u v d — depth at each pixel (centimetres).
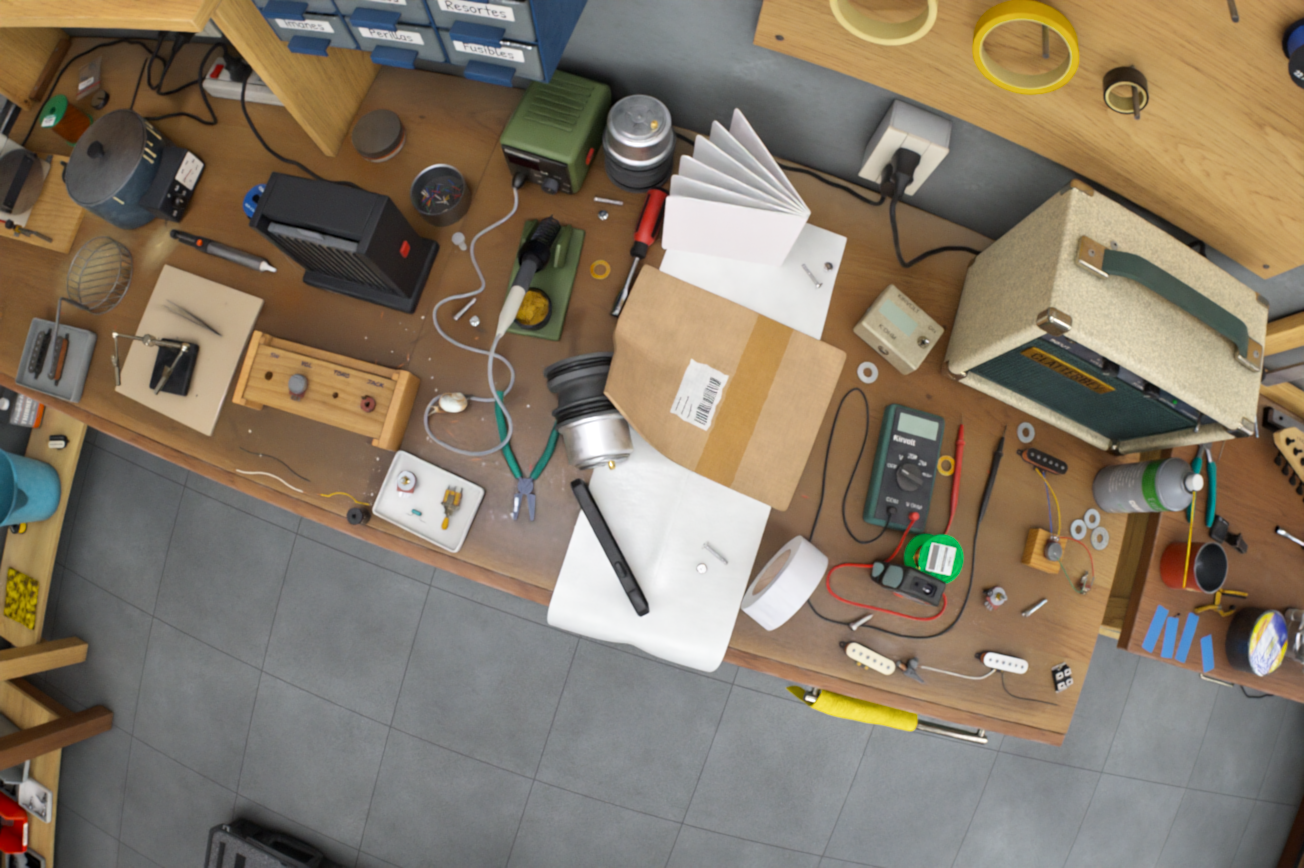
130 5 52.2
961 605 84.0
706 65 73.6
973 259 84.0
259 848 155.1
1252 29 35.1
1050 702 82.9
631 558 84.5
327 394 81.7
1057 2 43.4
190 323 86.5
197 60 90.7
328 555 174.2
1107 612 95.6
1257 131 44.2
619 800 169.3
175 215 86.3
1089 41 45.7
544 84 79.2
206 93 90.2
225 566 174.0
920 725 91.9
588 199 88.1
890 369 86.3
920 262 87.4
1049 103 55.6
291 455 85.7
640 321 85.0
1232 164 49.7
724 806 169.1
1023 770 169.0
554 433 84.8
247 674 171.7
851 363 86.4
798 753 170.1
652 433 81.6
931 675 83.4
